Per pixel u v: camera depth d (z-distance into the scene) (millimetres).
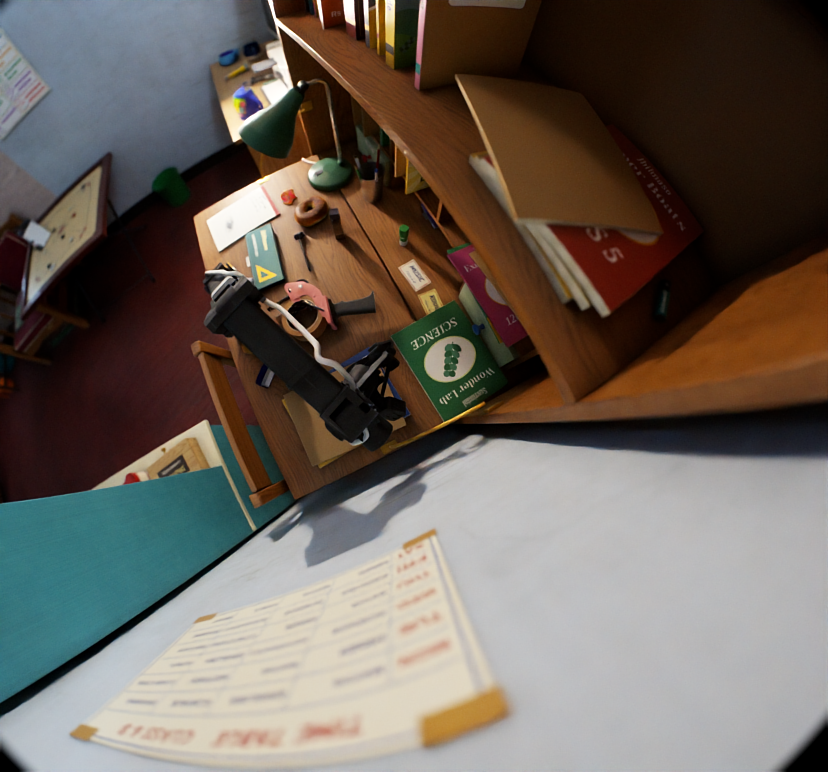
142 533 372
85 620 180
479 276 627
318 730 74
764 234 174
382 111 289
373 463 1277
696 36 102
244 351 692
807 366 52
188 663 145
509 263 258
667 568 83
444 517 295
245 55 932
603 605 88
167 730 67
